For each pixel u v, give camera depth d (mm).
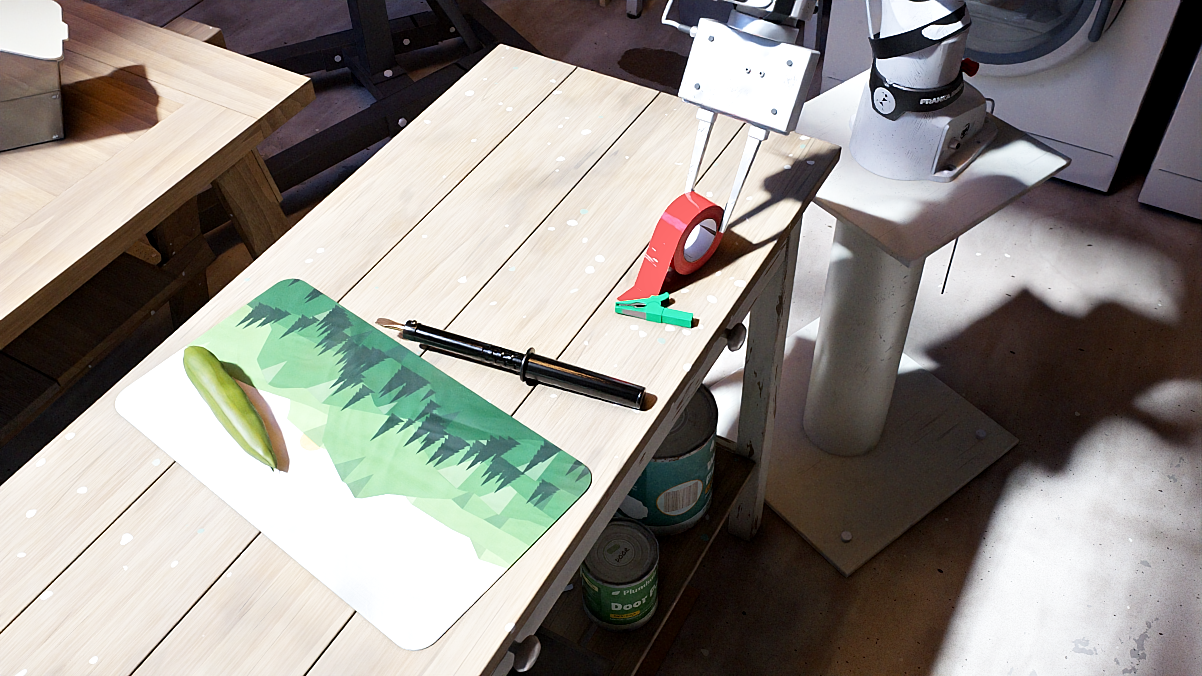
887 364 1847
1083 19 2204
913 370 2153
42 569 979
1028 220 2461
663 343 1145
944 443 2031
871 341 1796
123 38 1697
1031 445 2038
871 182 1559
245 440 1038
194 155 1492
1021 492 1968
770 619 1811
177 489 1035
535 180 1333
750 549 1903
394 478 1034
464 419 1081
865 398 1899
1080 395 2116
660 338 1150
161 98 1603
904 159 1542
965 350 2202
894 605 1823
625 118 1413
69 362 1896
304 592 957
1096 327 2235
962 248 2405
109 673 910
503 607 942
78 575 974
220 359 1144
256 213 1906
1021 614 1806
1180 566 1858
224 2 3195
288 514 1010
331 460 1051
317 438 1069
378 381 1117
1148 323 2239
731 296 1189
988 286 2323
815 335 2224
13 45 1423
